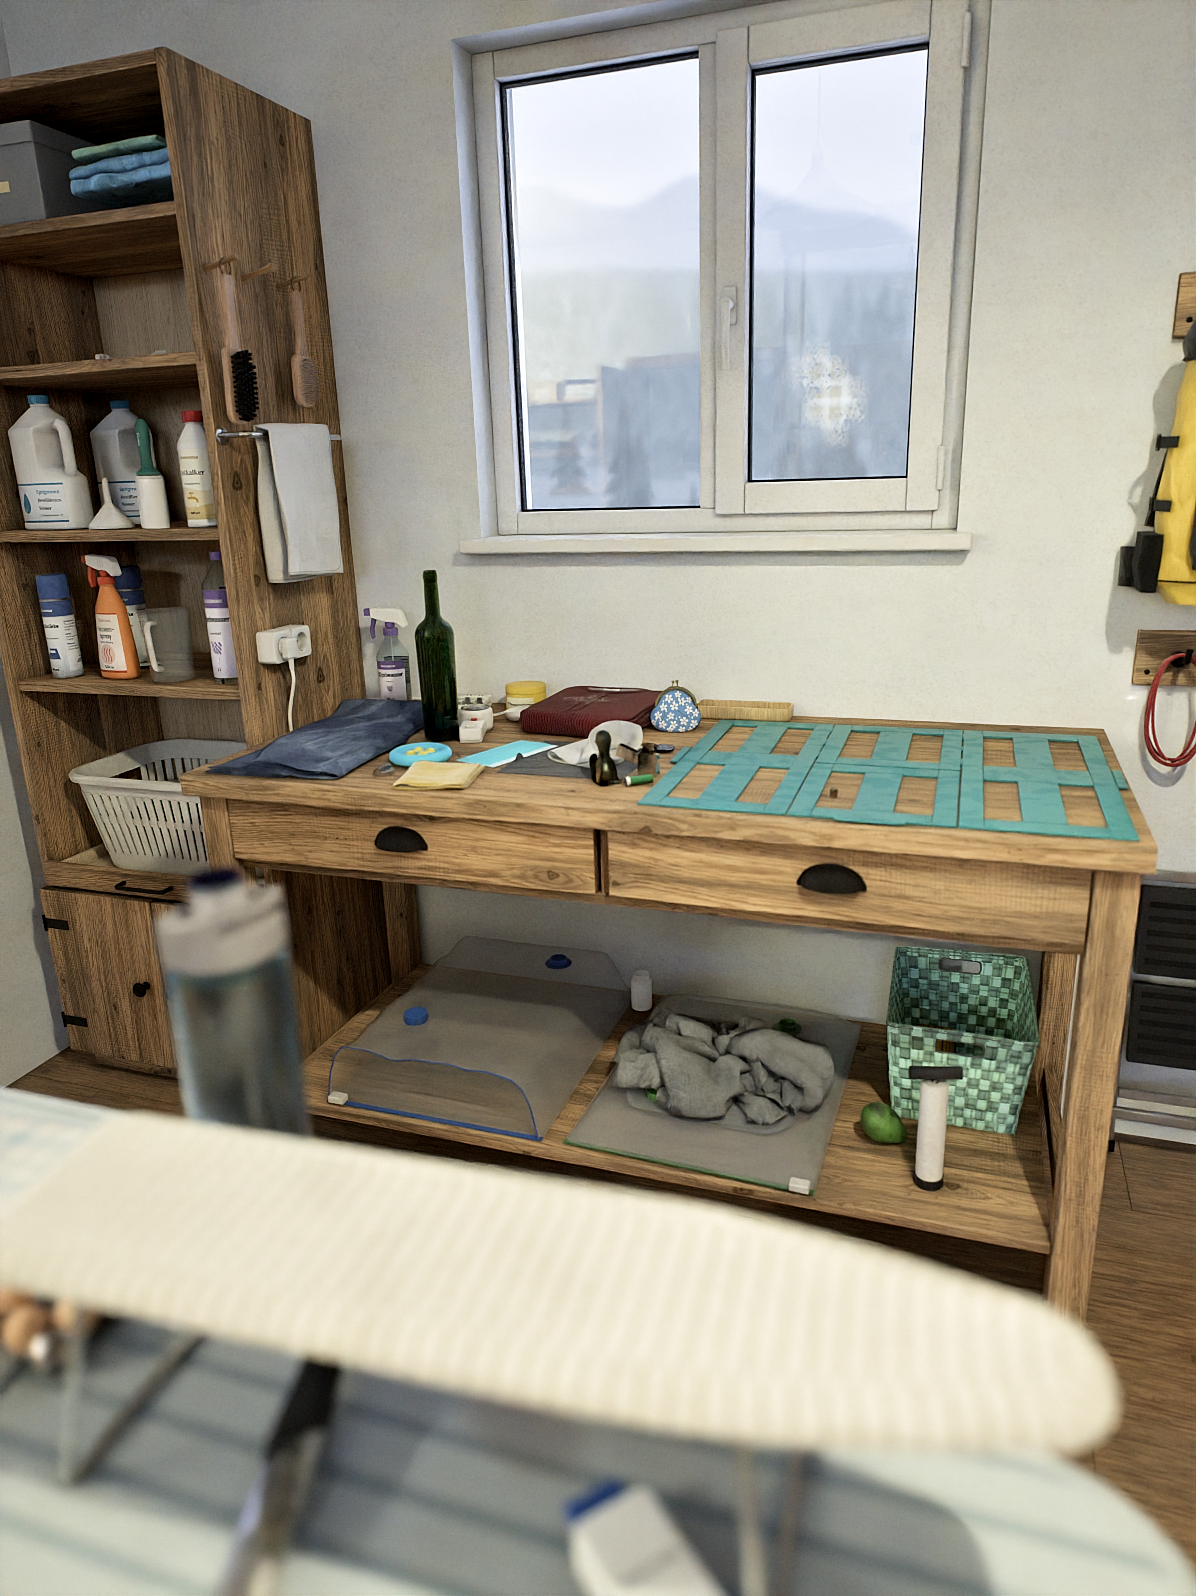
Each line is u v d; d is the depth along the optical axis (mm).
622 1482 525
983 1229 1691
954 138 1891
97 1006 2499
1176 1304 1789
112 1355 612
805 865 1600
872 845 1526
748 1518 424
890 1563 482
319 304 2266
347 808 1811
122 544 2597
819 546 2049
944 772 1756
